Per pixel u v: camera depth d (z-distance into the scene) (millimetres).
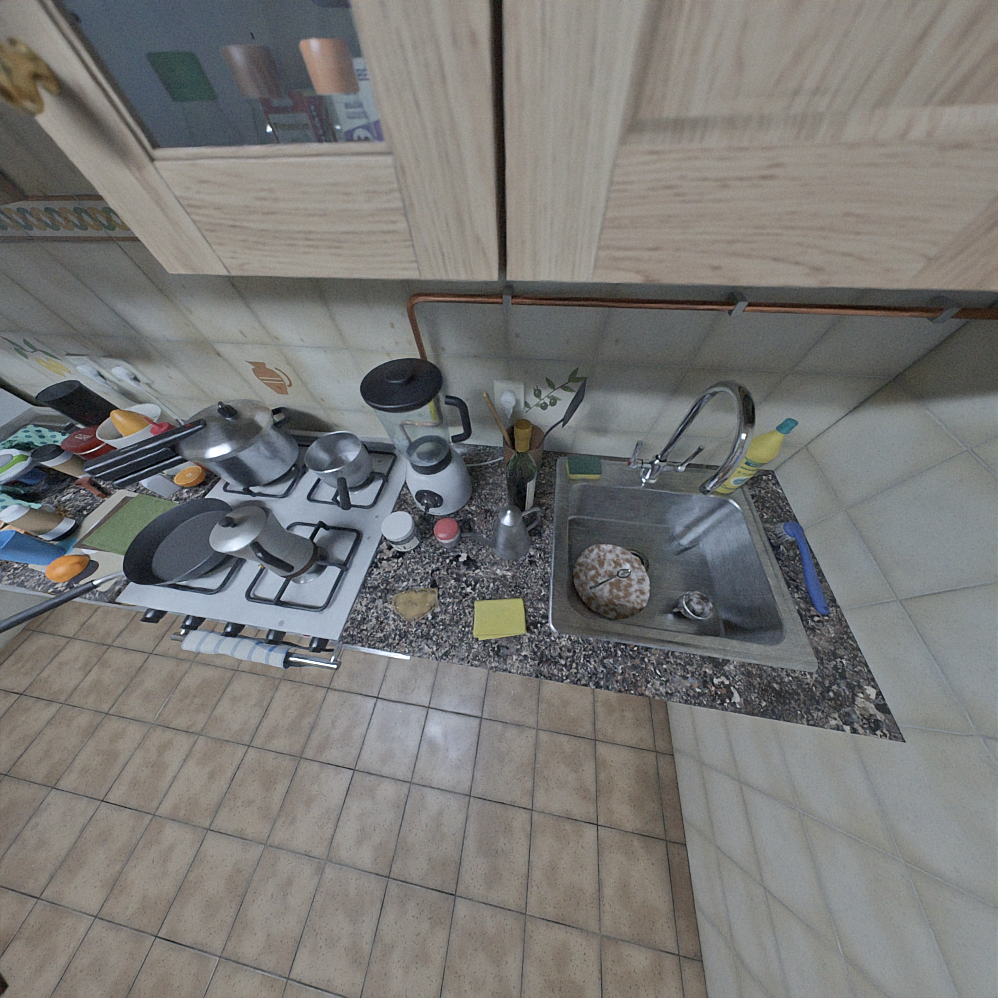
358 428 922
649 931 905
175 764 1168
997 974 373
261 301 608
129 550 643
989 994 377
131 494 827
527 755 1148
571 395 695
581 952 888
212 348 734
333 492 819
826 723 495
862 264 194
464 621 607
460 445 898
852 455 610
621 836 1019
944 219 172
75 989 880
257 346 708
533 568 667
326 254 236
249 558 535
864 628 556
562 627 591
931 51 134
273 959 899
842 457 630
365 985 868
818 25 132
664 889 950
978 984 386
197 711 1266
